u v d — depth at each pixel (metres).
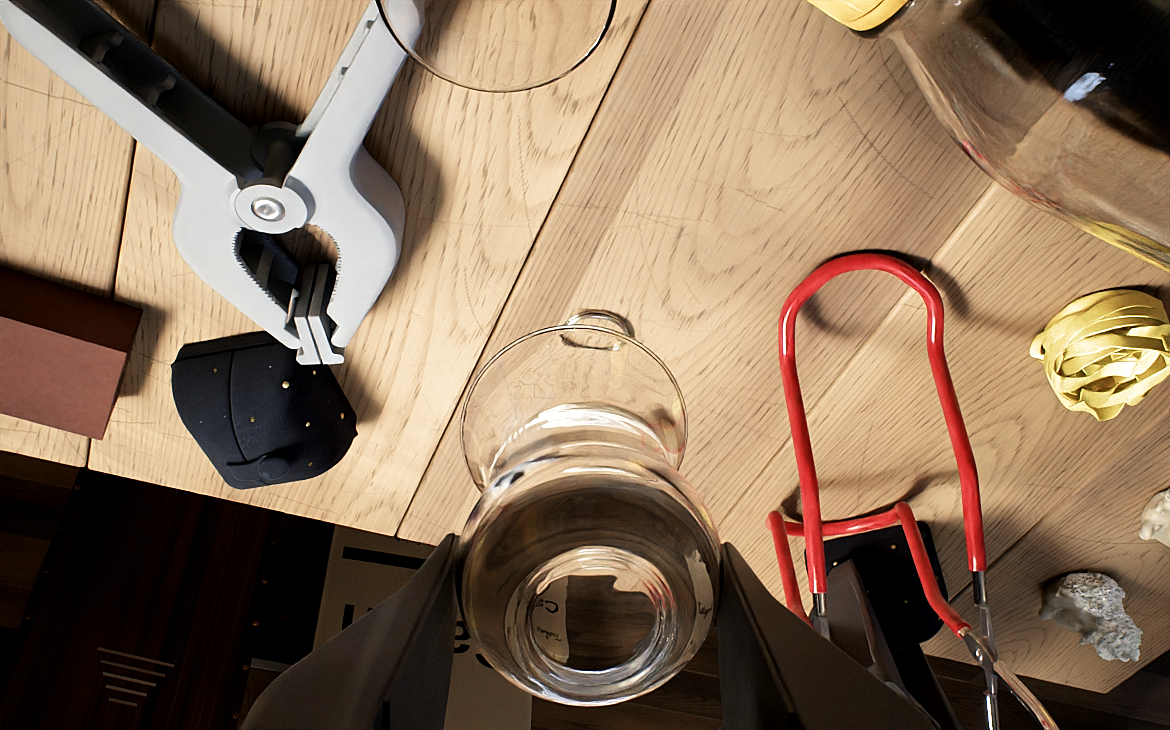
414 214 0.438
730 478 0.554
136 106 0.363
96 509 1.642
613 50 0.390
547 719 2.397
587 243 0.450
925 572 0.505
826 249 0.453
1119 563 0.609
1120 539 0.594
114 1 0.375
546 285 0.465
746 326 0.482
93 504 1.644
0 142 0.413
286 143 0.407
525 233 0.446
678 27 0.384
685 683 2.299
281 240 0.446
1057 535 0.591
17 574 2.001
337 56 0.390
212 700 1.548
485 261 0.455
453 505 0.566
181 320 0.476
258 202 0.387
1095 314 0.462
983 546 0.429
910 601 0.562
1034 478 0.557
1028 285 0.468
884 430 0.531
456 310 0.474
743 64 0.394
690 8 0.379
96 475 1.675
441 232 0.445
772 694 0.190
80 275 0.458
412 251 0.451
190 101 0.390
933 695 0.574
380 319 0.477
